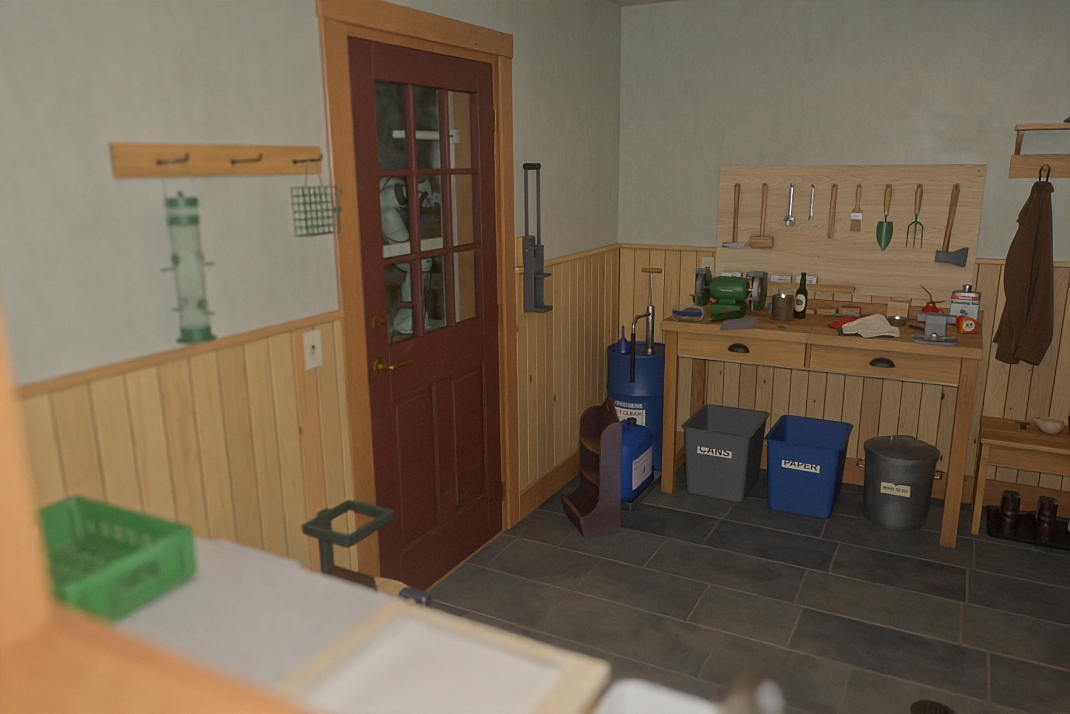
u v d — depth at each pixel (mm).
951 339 3168
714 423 4300
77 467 1797
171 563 1500
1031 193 3444
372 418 2723
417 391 2967
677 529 3644
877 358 3419
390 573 2908
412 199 2820
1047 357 3598
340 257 2476
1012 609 2973
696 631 2854
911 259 3743
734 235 4072
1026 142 3470
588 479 3627
